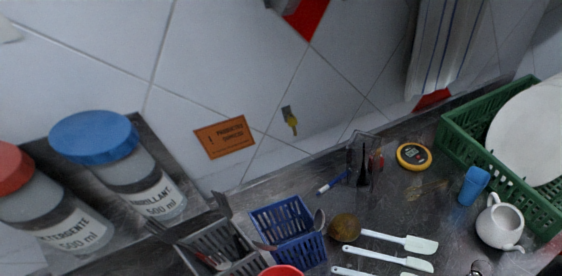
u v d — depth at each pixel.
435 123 0.949
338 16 0.520
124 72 0.392
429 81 0.703
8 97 0.342
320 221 0.531
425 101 0.871
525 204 0.776
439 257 0.711
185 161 0.534
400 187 0.797
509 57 0.995
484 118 0.986
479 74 0.952
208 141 0.531
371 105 0.737
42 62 0.339
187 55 0.421
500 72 1.032
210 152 0.549
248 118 0.551
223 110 0.511
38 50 0.331
